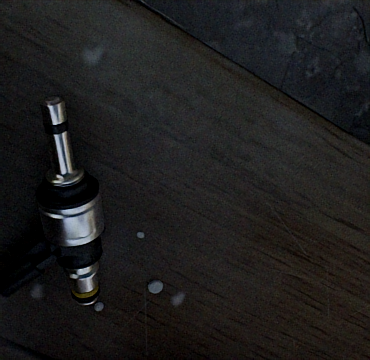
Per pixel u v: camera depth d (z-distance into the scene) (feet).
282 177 0.605
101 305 0.621
